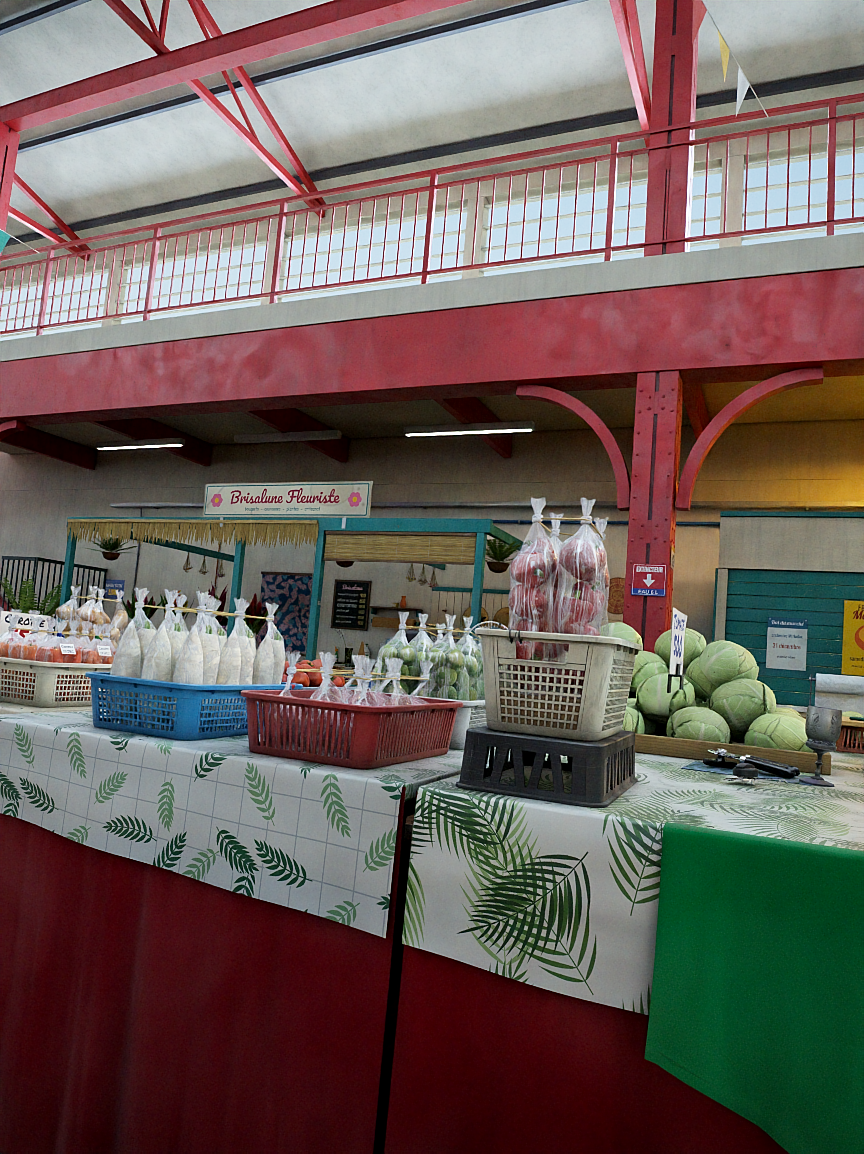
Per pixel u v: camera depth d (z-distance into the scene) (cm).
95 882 153.2
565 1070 112.8
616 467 594.9
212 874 140.2
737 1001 101.8
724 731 207.4
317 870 132.1
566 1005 114.3
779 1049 98.4
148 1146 140.0
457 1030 121.3
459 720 182.5
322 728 143.3
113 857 151.8
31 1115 152.2
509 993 118.8
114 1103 145.4
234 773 141.8
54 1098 151.0
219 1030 137.4
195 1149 136.3
